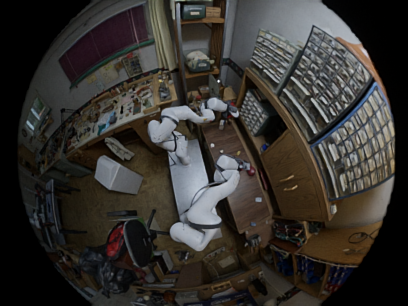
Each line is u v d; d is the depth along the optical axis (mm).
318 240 396
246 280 579
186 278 771
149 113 972
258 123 830
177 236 414
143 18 457
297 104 468
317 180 388
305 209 474
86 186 1471
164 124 585
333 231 341
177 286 616
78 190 1352
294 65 356
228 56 1225
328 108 283
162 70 1171
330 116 275
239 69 1173
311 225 420
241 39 850
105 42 474
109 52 608
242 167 701
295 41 373
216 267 1142
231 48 1097
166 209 1476
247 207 898
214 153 1081
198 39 921
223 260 1192
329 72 203
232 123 1220
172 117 588
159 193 1559
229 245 1292
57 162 782
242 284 560
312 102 384
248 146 1119
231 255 1225
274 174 753
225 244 1299
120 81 1034
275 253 816
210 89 1005
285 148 591
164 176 1659
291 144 536
